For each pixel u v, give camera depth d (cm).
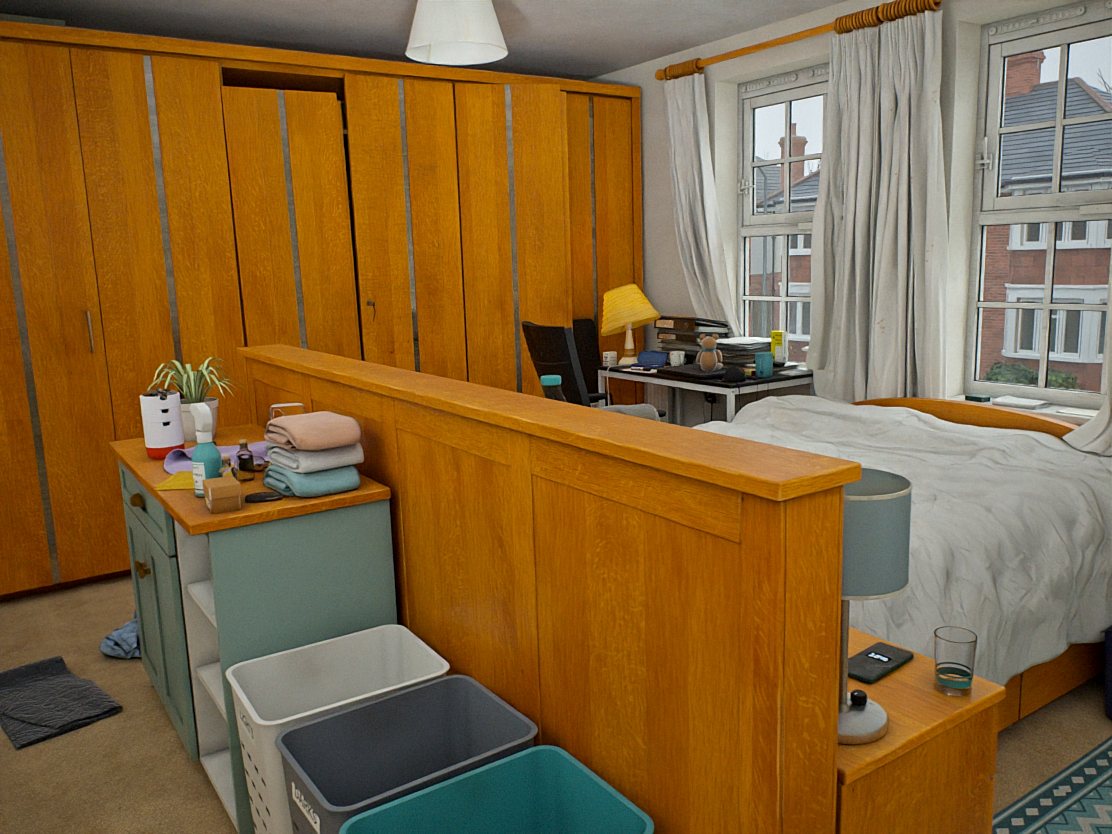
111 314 366.4
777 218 463.5
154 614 249.8
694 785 131.1
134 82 360.5
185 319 382.8
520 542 164.1
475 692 174.9
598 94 490.5
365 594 208.1
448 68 435.4
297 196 402.5
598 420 149.5
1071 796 214.3
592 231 498.7
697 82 456.6
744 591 116.8
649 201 519.0
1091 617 250.8
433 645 203.7
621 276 513.6
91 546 373.1
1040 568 239.2
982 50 362.9
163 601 238.8
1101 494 268.1
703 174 459.5
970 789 145.9
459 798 143.4
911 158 358.8
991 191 368.1
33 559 361.5
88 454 368.1
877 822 131.6
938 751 138.8
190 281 382.1
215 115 379.4
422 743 175.8
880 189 375.5
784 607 112.6
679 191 481.7
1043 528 246.2
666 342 480.9
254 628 194.1
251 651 194.4
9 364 348.3
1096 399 343.2
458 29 315.7
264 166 393.0
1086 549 253.0
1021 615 230.1
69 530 367.7
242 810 197.8
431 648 204.8
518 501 162.8
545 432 147.6
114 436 372.8
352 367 235.9
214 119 379.4
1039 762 229.9
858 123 379.2
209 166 380.6
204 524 183.8
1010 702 239.9
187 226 378.6
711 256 464.2
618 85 493.9
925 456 306.8
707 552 122.4
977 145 369.6
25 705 272.5
